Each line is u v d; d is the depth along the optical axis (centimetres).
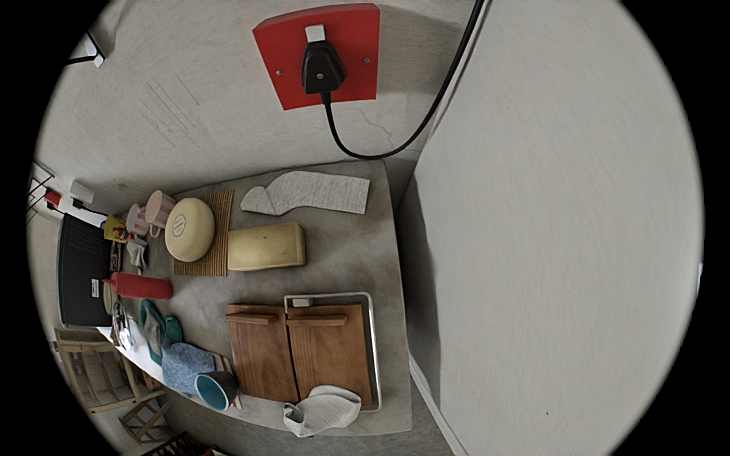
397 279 33.9
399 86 24.1
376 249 35.4
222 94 19.6
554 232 9.3
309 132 32.0
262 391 24.8
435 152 29.2
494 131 14.4
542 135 9.0
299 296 30.8
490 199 17.0
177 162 29.6
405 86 24.1
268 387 25.2
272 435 80.2
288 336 29.0
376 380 26.7
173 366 21.3
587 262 6.3
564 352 6.6
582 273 6.7
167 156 26.6
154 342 24.7
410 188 47.3
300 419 22.1
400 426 24.6
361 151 39.4
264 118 26.6
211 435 68.0
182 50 10.1
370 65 16.5
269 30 10.6
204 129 24.6
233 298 32.4
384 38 16.5
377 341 30.6
